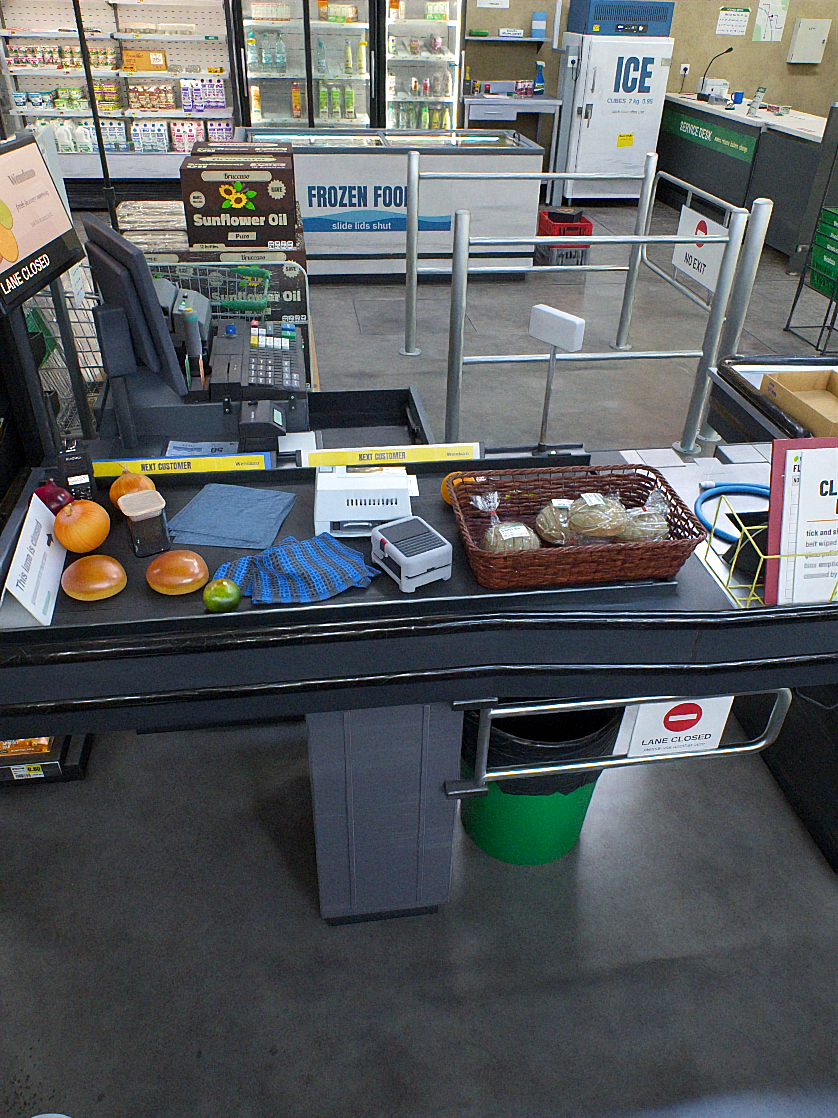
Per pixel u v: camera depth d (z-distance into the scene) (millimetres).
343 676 1350
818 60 8133
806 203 5968
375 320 5143
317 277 5713
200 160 3105
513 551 1359
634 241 3222
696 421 3708
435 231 5622
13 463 1856
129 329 1669
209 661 1292
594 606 1396
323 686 1346
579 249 6075
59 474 1690
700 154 7432
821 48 8077
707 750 1618
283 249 3166
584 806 1912
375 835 1643
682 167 7781
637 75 7350
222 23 7197
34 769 2042
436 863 1725
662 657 1394
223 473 1691
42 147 1801
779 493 1368
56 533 1446
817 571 1398
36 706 1282
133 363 1706
